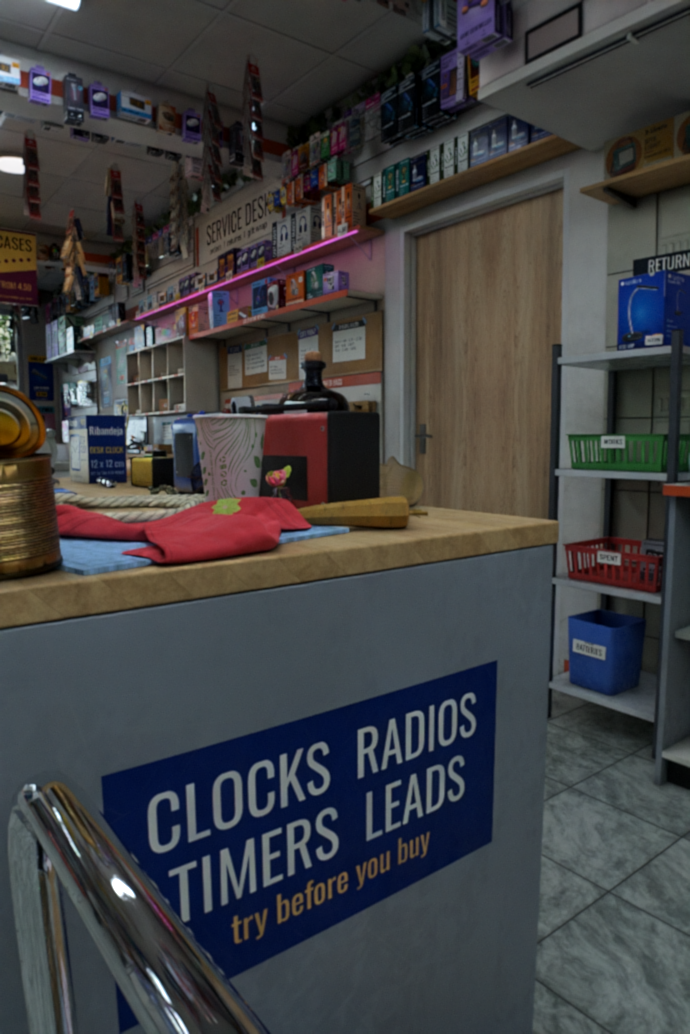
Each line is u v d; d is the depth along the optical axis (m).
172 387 5.203
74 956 0.449
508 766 0.720
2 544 0.425
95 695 0.445
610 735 2.298
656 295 2.077
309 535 0.609
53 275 7.687
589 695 2.298
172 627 0.475
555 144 2.566
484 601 0.673
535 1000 1.190
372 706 0.594
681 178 2.229
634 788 1.940
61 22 2.964
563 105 2.191
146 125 3.535
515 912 0.752
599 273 2.584
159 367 5.435
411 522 0.728
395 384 3.554
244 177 4.495
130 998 0.185
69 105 3.218
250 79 3.113
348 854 0.591
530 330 2.951
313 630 0.549
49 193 5.109
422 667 0.628
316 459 0.746
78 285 5.286
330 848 0.578
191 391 4.982
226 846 0.515
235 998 0.175
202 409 5.046
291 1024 0.569
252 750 0.522
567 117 2.275
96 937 0.208
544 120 2.301
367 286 3.678
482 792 0.696
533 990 0.789
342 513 0.656
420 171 3.091
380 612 0.591
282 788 0.542
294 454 0.776
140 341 5.793
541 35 1.958
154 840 0.478
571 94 2.117
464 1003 0.711
